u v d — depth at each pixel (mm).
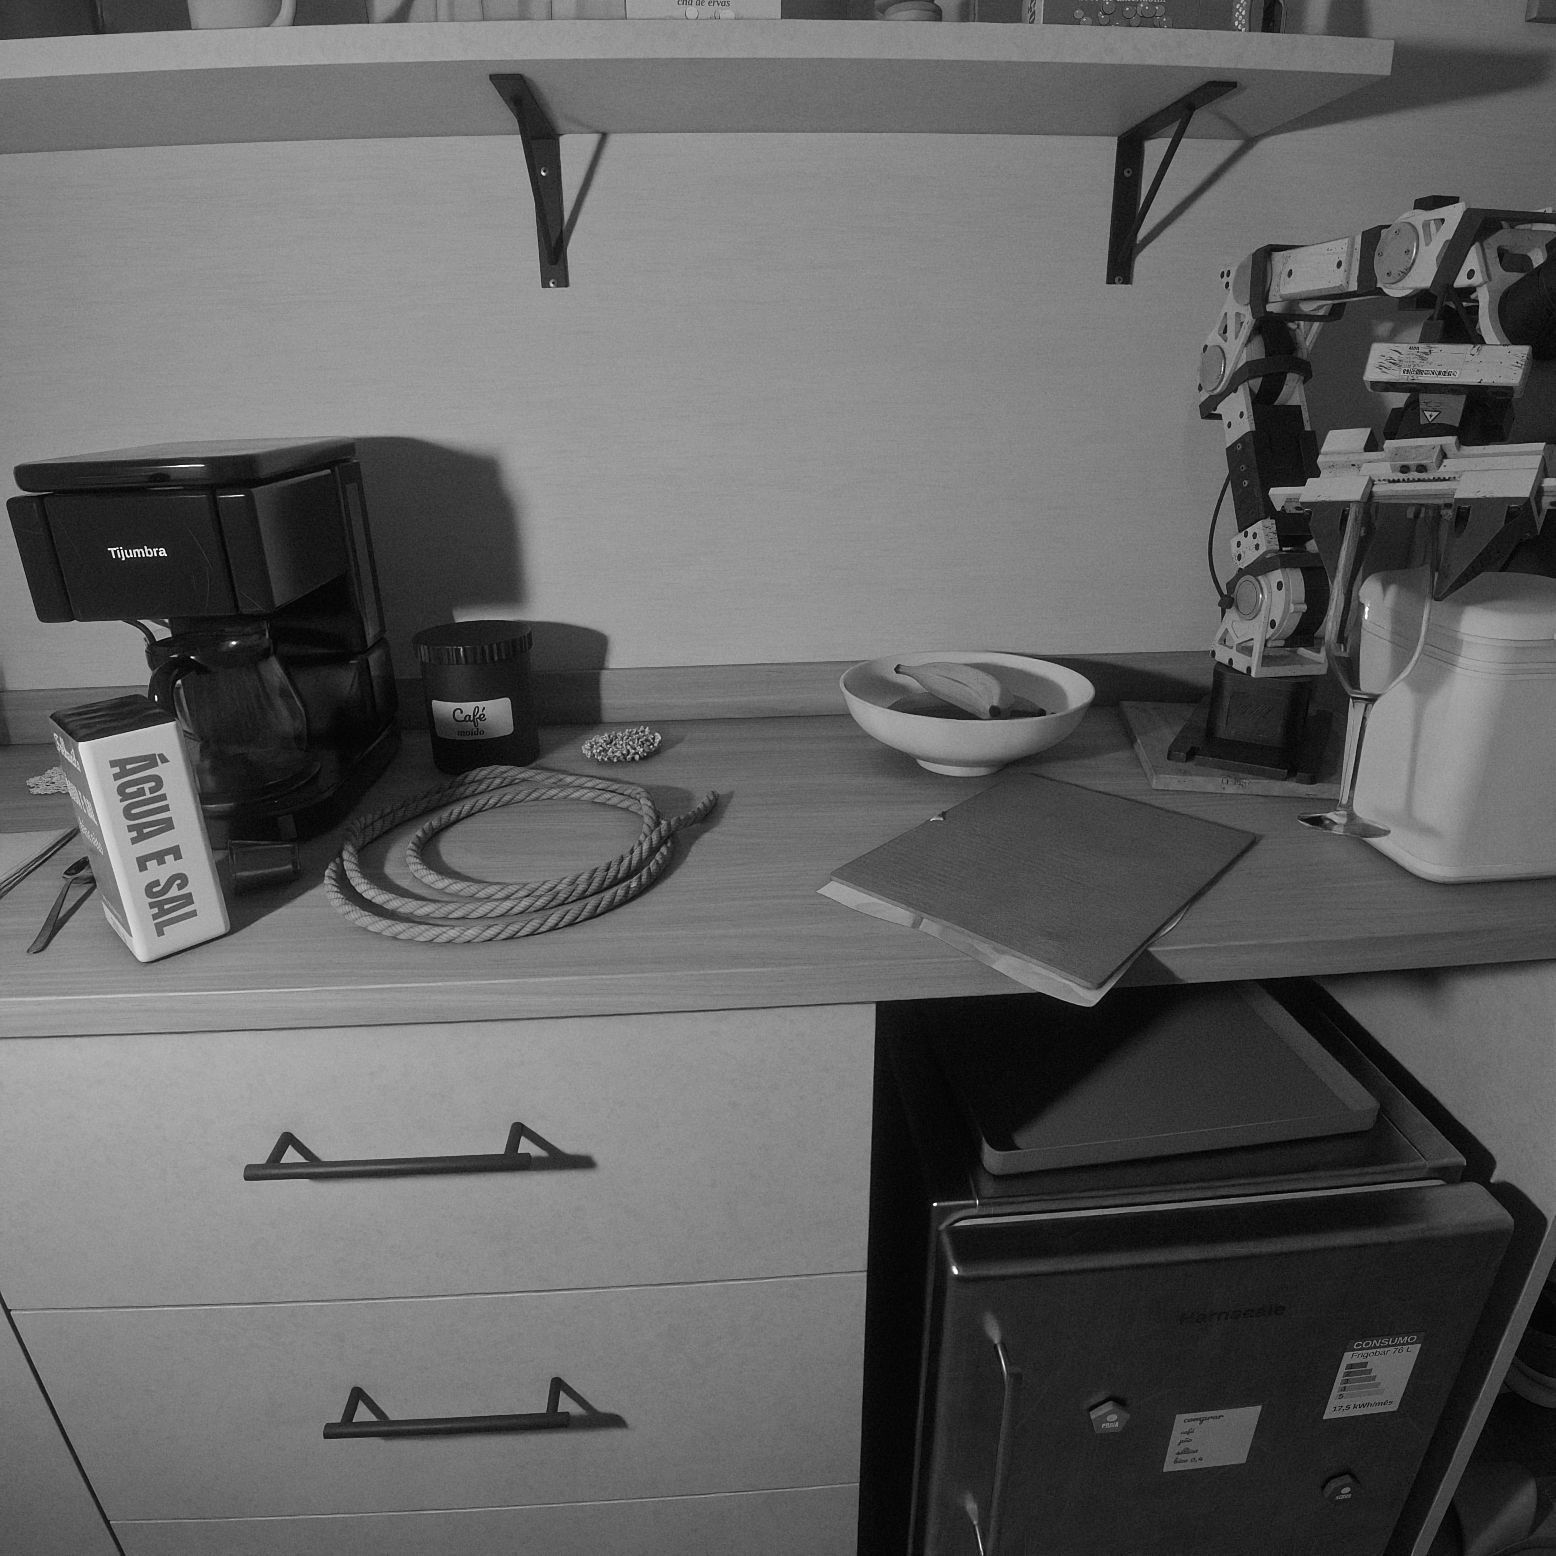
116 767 580
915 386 983
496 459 982
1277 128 916
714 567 1036
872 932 652
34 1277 695
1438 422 631
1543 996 786
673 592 1043
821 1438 810
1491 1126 845
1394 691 709
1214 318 977
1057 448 1014
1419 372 600
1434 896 682
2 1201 668
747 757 968
